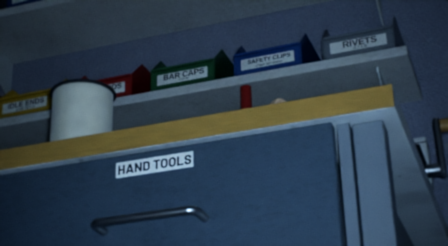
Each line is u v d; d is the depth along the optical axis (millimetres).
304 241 1075
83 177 1214
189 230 1131
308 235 1077
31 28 2093
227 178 1143
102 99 1327
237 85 1769
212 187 1144
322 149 1116
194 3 2012
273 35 2033
